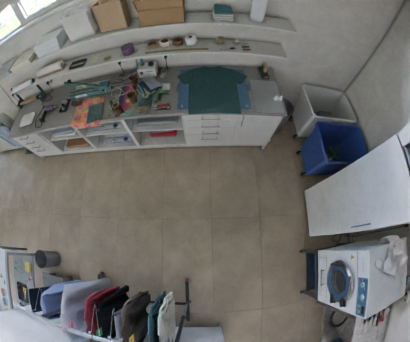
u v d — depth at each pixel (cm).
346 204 152.7
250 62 193.9
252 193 245.1
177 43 156.2
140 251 222.8
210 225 233.0
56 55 151.5
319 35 143.0
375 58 139.7
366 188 125.3
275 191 245.5
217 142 242.8
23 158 266.6
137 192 246.5
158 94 181.8
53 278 183.4
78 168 258.1
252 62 193.6
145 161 260.0
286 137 270.9
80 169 257.5
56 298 128.4
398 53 100.8
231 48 156.4
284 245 223.3
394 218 91.3
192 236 229.0
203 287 209.1
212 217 236.1
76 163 260.7
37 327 104.4
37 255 188.4
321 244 221.3
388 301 88.5
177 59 190.1
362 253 113.1
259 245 224.3
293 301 198.9
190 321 194.5
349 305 112.0
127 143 250.5
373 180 116.8
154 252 222.6
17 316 103.8
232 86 186.3
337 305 128.7
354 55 154.2
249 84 188.7
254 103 180.3
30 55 121.0
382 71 135.8
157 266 217.2
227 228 231.7
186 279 205.2
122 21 120.3
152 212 238.3
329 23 124.9
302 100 224.9
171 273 214.6
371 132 178.2
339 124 196.9
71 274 209.0
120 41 157.2
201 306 201.2
